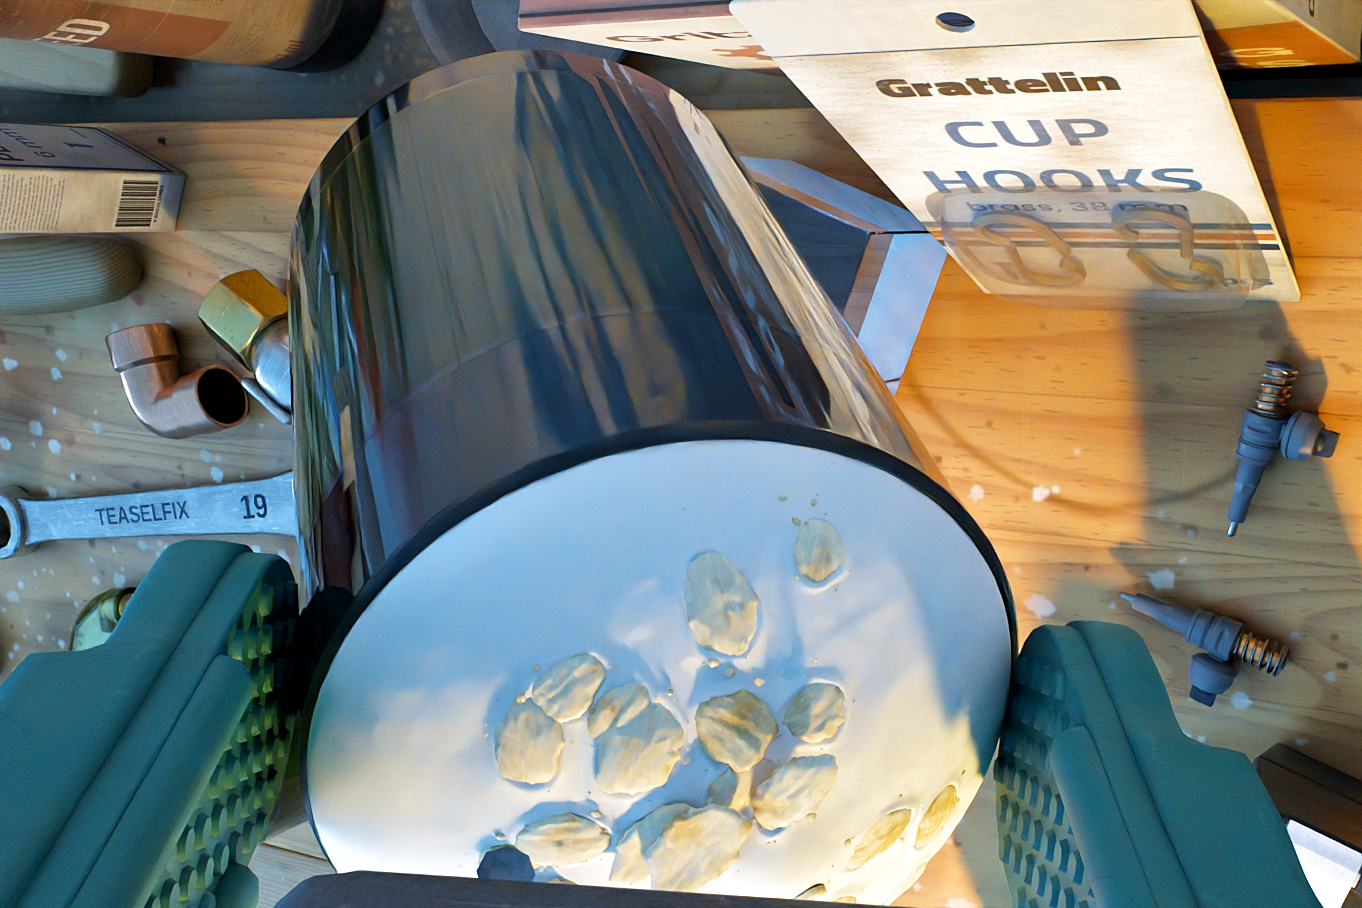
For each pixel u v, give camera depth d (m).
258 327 0.543
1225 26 0.319
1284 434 0.404
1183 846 0.119
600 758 0.131
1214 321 0.419
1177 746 0.132
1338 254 0.401
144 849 0.105
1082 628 0.151
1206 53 0.286
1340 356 0.405
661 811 0.133
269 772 0.148
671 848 0.134
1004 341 0.447
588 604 0.130
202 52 0.540
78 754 0.110
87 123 0.606
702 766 0.133
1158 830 0.122
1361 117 0.392
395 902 0.056
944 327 0.455
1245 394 0.419
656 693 0.131
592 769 0.132
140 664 0.121
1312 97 0.398
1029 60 0.300
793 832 0.137
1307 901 0.116
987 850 0.482
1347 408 0.407
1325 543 0.416
